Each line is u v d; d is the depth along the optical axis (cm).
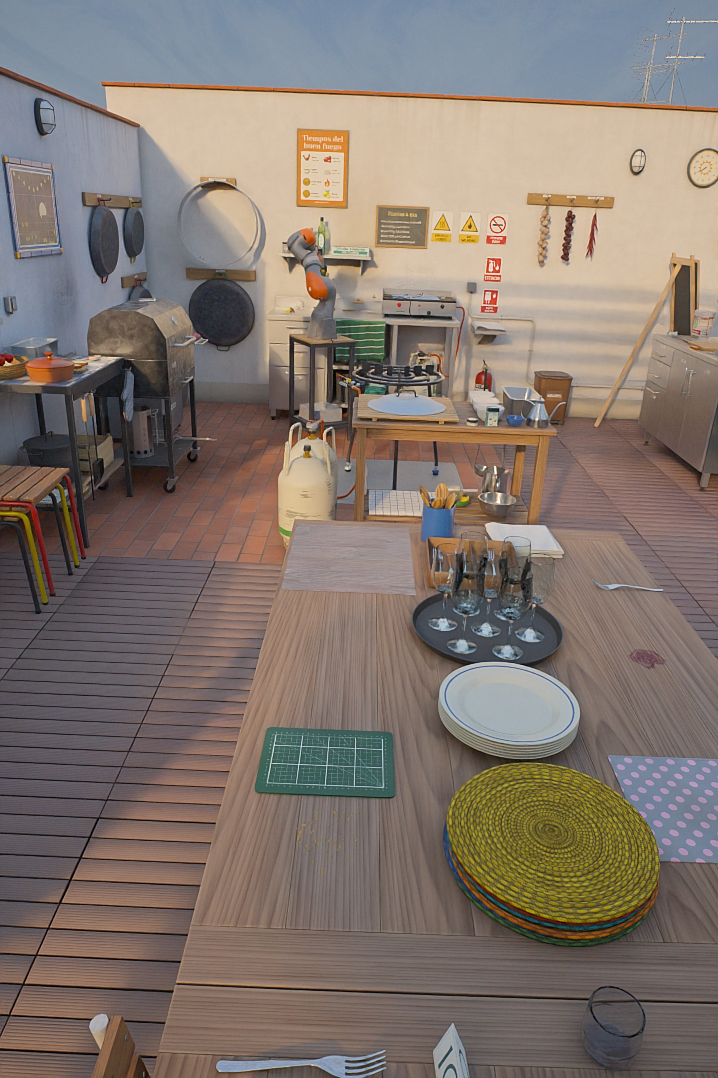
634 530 445.1
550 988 95.1
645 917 105.2
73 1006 166.0
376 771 131.4
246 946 99.1
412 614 180.6
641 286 660.3
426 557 212.7
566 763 135.7
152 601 341.5
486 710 143.5
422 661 165.5
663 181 626.5
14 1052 156.1
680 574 390.2
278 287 665.5
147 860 205.0
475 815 116.2
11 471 334.7
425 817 122.0
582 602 194.5
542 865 107.4
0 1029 160.4
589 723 146.9
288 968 96.4
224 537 412.1
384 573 205.8
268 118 612.4
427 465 547.5
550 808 118.0
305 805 123.5
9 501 306.9
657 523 457.3
